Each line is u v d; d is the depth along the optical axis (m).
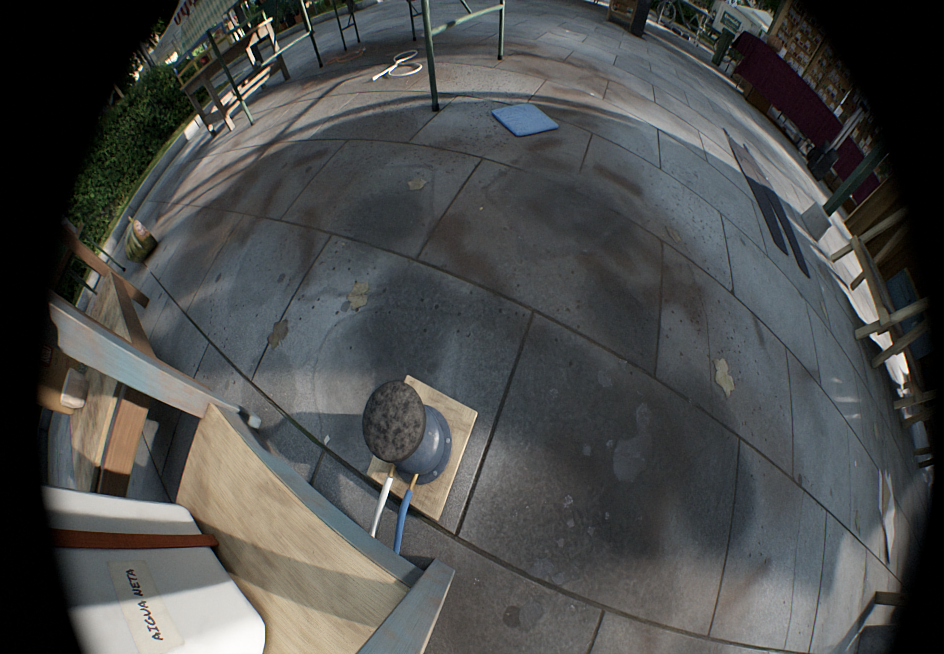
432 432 0.371
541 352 0.493
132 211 0.899
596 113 0.790
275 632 0.232
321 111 0.833
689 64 1.575
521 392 0.472
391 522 0.413
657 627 0.361
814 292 0.630
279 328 0.506
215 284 0.560
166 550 0.160
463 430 0.436
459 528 0.415
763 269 0.613
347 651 0.236
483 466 0.439
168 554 0.159
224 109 0.832
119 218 0.802
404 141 0.695
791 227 0.742
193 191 0.781
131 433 0.246
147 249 0.627
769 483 0.423
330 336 0.500
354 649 0.237
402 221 0.582
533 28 1.253
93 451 0.172
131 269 0.674
